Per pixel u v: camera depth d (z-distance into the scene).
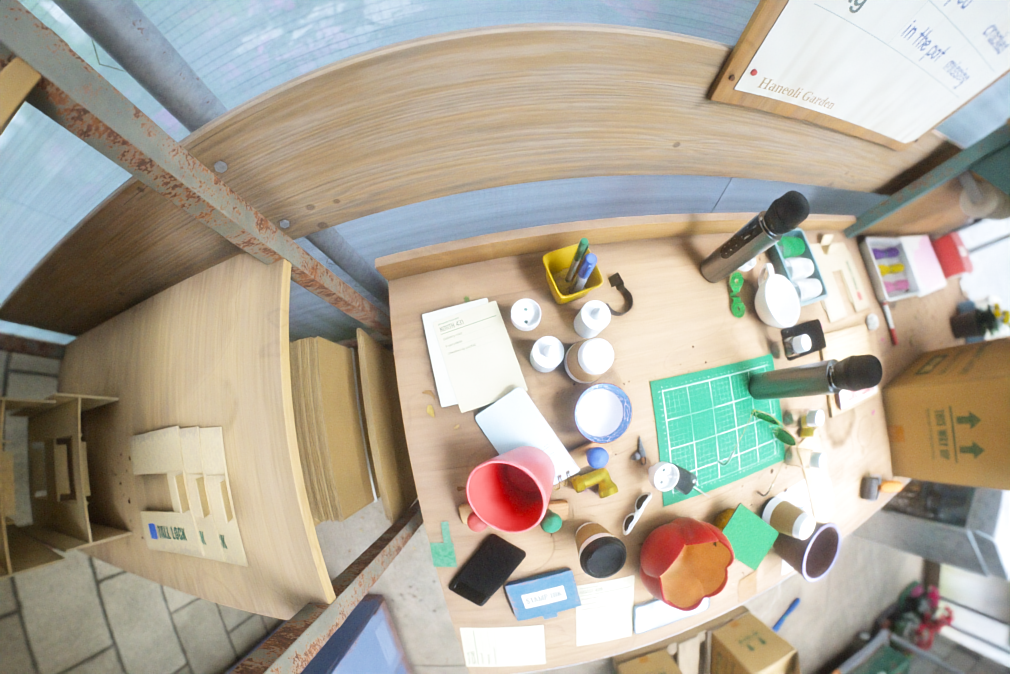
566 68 0.233
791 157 0.356
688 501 0.445
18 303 0.186
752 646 0.758
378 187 0.362
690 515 0.439
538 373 0.497
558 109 0.288
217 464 0.273
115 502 0.253
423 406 0.488
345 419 0.690
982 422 0.202
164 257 0.312
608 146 0.356
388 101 0.239
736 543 0.375
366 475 0.718
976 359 0.259
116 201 0.183
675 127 0.318
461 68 0.221
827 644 0.913
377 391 0.668
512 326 0.512
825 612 0.991
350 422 0.711
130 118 0.099
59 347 0.304
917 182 0.305
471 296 0.524
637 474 0.459
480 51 0.205
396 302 0.524
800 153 0.342
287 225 0.367
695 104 0.275
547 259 0.468
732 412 0.471
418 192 0.393
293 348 0.629
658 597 0.323
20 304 0.191
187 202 0.182
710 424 0.469
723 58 0.204
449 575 0.427
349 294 0.521
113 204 0.184
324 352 0.655
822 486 0.424
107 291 0.304
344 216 0.398
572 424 0.479
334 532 1.238
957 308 0.504
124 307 0.370
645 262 0.533
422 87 0.233
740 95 0.242
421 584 1.187
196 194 0.180
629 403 0.427
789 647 0.649
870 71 0.153
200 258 0.356
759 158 0.369
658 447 0.466
